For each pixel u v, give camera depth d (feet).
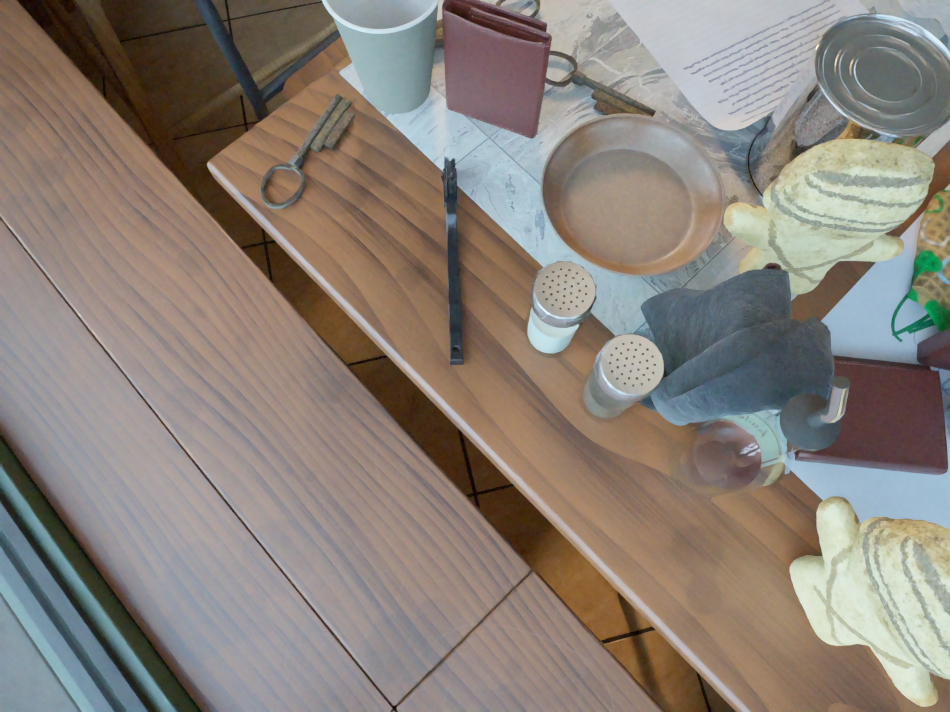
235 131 4.681
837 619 1.323
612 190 1.757
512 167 1.792
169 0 5.029
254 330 2.060
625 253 1.701
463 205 1.763
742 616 1.464
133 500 1.903
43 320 2.065
